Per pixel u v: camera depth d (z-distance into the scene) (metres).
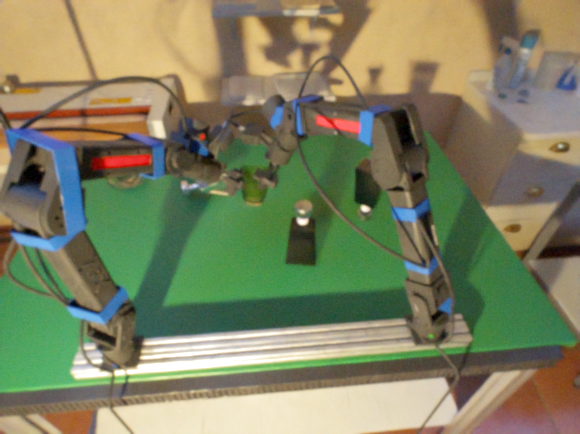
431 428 1.481
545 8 1.702
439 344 0.713
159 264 0.934
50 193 0.445
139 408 1.309
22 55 1.587
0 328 0.799
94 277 0.565
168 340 0.748
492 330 0.802
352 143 1.363
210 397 0.738
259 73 1.759
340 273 0.916
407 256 0.672
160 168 0.646
